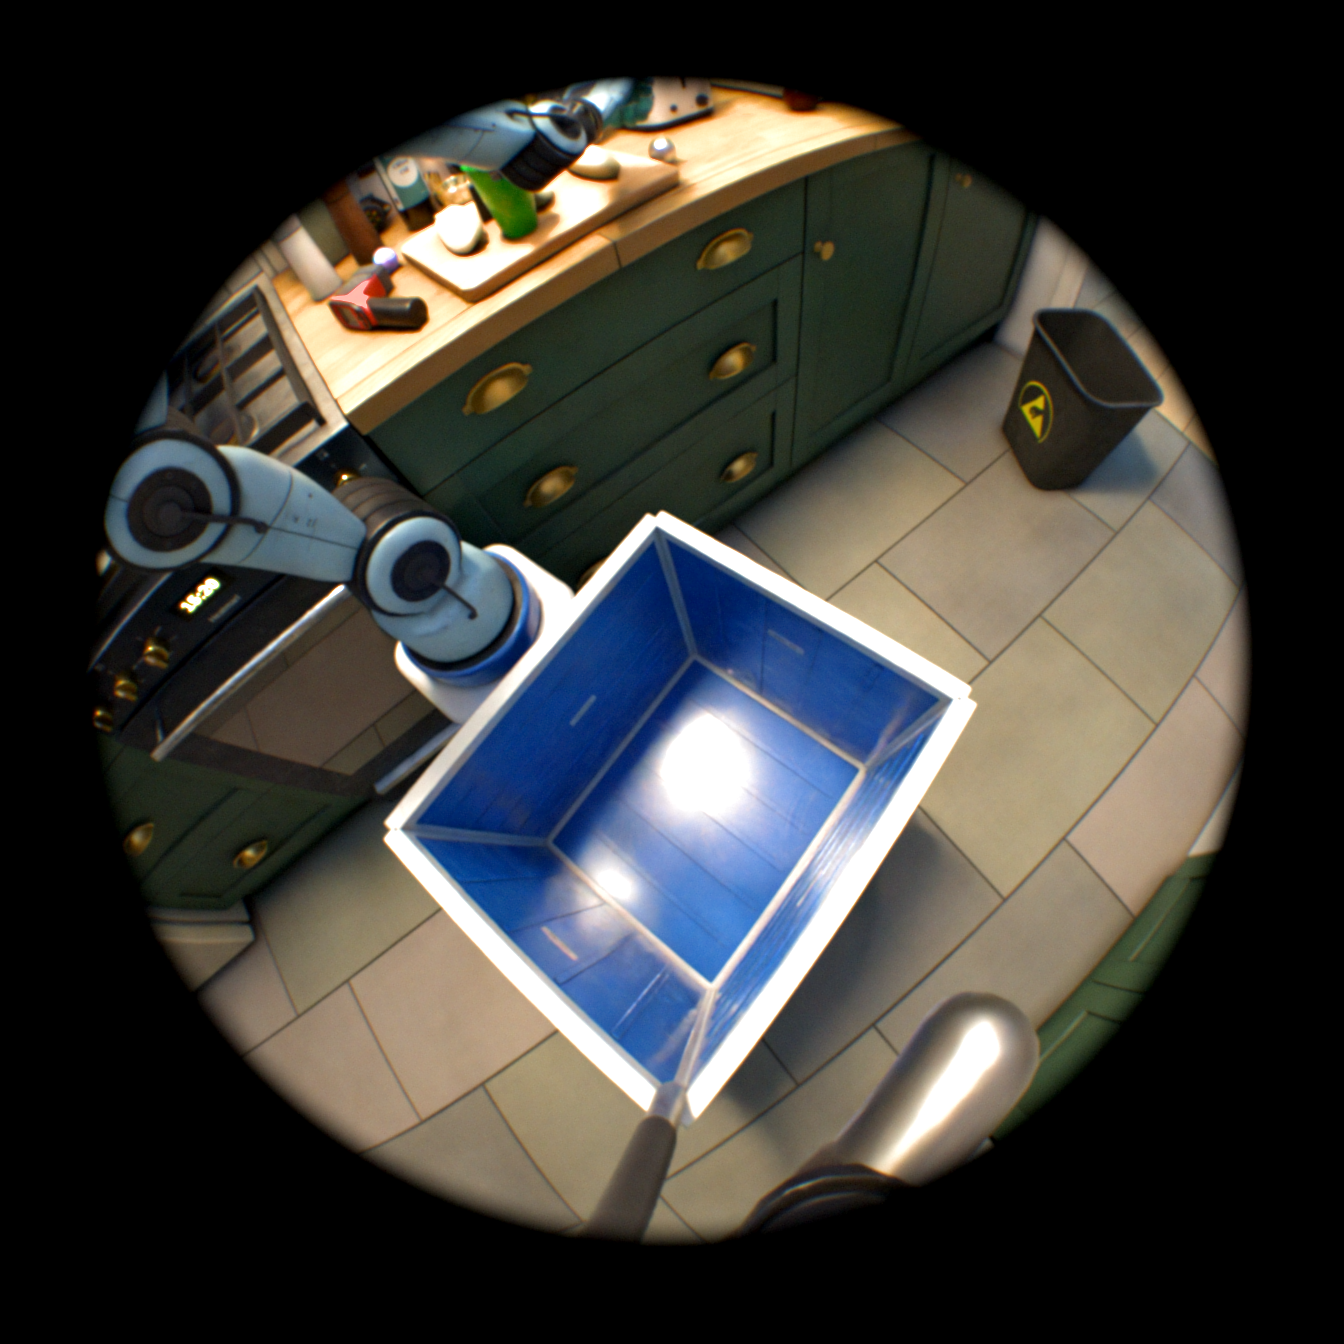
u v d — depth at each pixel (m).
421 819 0.633
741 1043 0.465
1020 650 1.221
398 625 0.586
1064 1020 0.805
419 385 0.587
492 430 0.743
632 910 0.967
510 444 0.781
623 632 0.806
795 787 1.002
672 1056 0.558
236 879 1.125
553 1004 0.503
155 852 0.869
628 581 0.729
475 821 0.754
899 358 1.294
